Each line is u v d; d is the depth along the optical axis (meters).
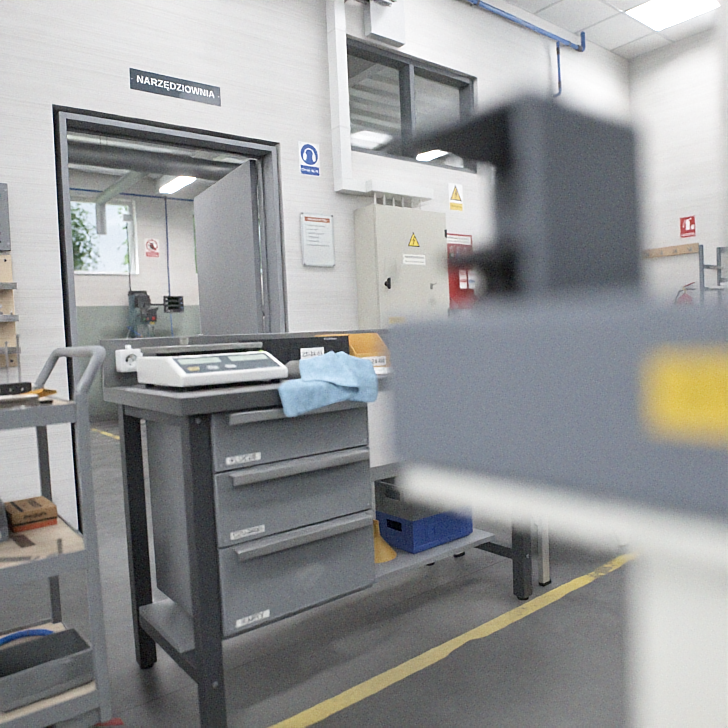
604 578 2.344
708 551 0.170
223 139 3.401
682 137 5.735
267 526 1.529
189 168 5.988
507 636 1.937
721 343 0.169
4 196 2.716
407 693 1.652
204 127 3.331
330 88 3.833
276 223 3.615
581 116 0.240
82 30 2.933
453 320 0.248
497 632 1.967
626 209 0.261
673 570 0.188
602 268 0.249
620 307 0.192
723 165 0.380
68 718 1.309
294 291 3.695
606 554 2.590
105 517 3.493
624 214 0.260
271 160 3.602
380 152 4.154
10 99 2.746
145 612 1.765
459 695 1.630
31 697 1.309
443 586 2.349
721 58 0.375
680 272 5.839
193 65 3.287
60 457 2.894
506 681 1.685
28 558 1.315
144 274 8.299
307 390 1.546
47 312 2.856
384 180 4.125
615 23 5.333
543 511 0.213
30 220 2.806
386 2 3.980
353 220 3.966
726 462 0.170
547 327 0.213
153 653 1.837
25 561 1.300
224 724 1.462
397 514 2.194
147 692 1.703
